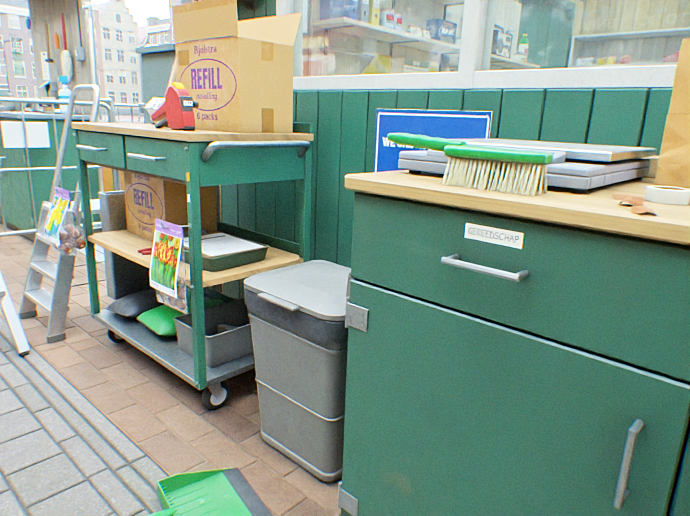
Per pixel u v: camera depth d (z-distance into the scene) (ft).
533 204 2.221
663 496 2.097
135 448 4.901
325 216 6.444
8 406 5.496
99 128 5.742
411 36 9.314
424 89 5.201
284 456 4.874
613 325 2.118
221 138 4.790
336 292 4.272
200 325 5.057
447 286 2.637
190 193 4.699
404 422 2.996
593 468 2.276
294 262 5.844
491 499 2.672
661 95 3.819
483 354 2.560
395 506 3.163
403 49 10.336
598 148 2.929
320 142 6.288
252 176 5.174
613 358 2.149
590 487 2.299
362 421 3.237
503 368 2.497
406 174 3.085
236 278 5.277
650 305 2.012
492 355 2.526
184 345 5.788
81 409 5.497
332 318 3.948
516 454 2.527
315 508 4.241
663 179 3.028
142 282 7.363
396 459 3.090
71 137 11.746
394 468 3.114
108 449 4.874
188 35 5.271
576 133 4.268
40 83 13.813
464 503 2.796
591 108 4.180
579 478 2.327
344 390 4.277
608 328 2.133
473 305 2.552
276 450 4.956
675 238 1.882
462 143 2.600
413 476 3.019
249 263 5.651
